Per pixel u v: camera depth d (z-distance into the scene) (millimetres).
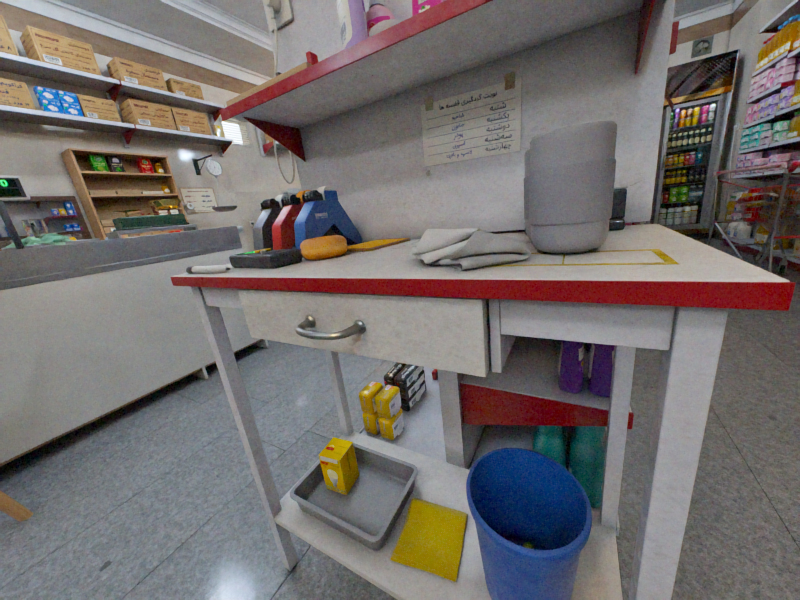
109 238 1724
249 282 487
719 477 983
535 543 659
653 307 256
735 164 4037
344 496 830
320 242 562
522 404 776
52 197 2841
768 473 976
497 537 470
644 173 508
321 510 739
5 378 1332
